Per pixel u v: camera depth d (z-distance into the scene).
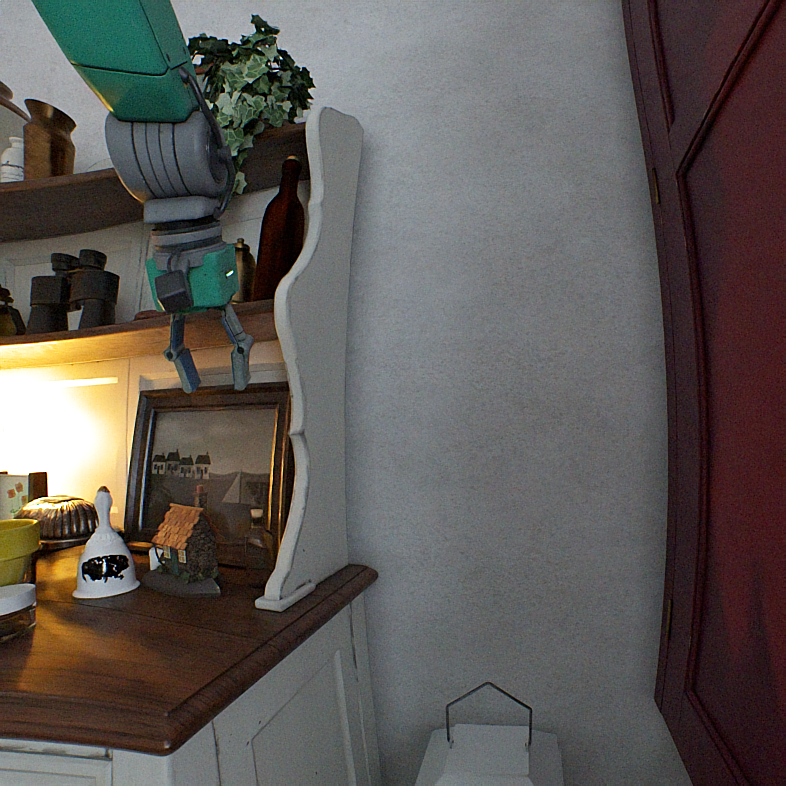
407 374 0.672
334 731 0.515
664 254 0.598
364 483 0.674
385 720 0.662
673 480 0.599
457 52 0.682
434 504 0.662
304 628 0.419
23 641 0.315
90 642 0.317
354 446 0.677
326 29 0.713
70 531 0.450
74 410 0.710
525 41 0.670
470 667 0.650
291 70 0.570
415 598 0.662
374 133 0.692
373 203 0.687
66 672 0.274
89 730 0.228
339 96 0.703
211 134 0.286
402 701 0.660
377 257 0.682
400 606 0.664
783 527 0.315
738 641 0.377
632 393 0.638
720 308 0.440
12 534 0.353
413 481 0.667
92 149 0.765
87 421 0.705
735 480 0.415
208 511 0.618
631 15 0.599
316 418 0.560
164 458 0.645
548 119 0.661
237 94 0.480
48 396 0.719
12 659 0.289
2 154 0.612
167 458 0.644
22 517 0.471
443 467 0.663
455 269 0.669
